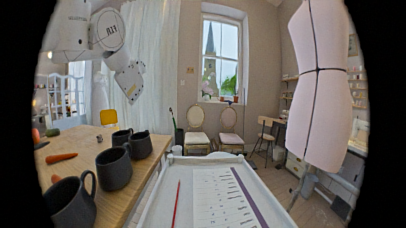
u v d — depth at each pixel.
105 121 1.300
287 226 0.111
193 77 1.607
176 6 1.346
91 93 1.657
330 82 0.130
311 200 0.514
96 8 1.016
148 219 0.151
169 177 0.295
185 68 1.573
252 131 1.846
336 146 0.106
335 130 0.113
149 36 1.421
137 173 0.223
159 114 1.571
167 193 0.233
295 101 0.303
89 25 0.067
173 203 0.207
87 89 1.494
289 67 1.409
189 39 1.487
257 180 0.264
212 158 0.393
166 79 1.490
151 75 1.541
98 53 0.098
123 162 0.173
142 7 1.228
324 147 0.149
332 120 0.125
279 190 0.847
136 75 0.230
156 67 1.506
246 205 0.200
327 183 0.500
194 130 1.766
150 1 1.223
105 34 0.095
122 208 0.120
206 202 0.218
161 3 1.267
